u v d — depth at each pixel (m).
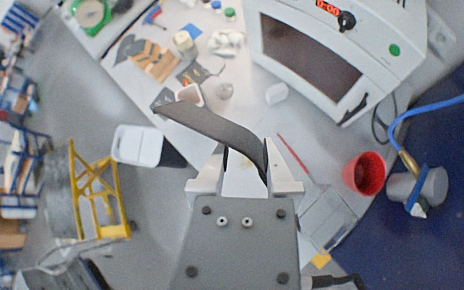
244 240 0.091
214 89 0.579
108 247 1.568
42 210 2.121
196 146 0.558
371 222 0.274
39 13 4.977
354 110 0.268
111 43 0.824
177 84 0.632
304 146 0.451
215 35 0.577
